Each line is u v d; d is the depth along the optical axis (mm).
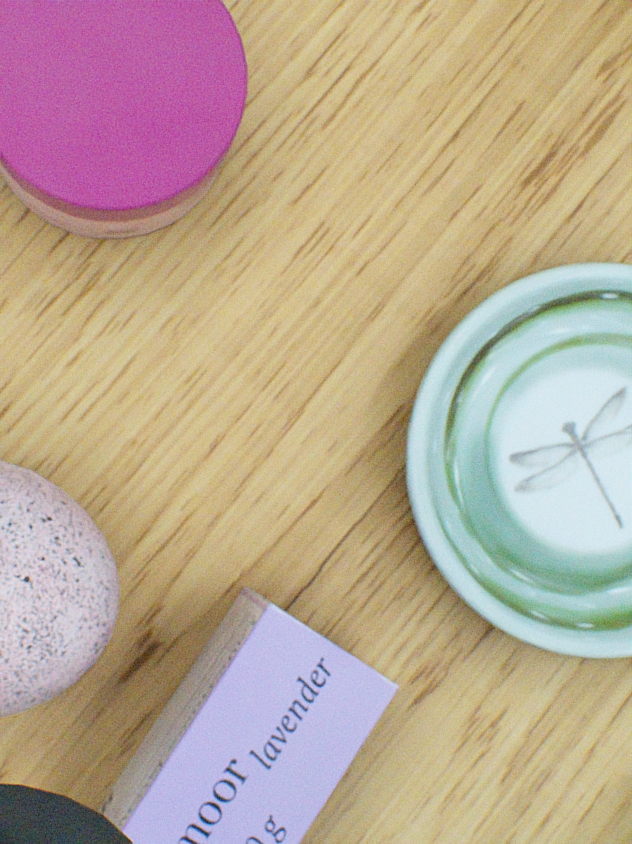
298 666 336
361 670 338
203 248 397
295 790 335
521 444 397
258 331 398
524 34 410
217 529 395
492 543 393
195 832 332
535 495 397
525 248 407
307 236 400
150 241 396
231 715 334
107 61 348
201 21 351
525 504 396
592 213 410
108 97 348
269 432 397
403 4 406
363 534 399
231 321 397
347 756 337
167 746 343
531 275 384
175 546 393
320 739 336
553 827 402
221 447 396
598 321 397
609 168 411
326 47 403
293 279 400
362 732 337
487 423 395
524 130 409
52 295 392
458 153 406
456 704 401
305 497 398
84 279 393
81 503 391
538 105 409
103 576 349
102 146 347
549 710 403
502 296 382
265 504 396
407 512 401
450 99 407
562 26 411
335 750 336
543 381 398
